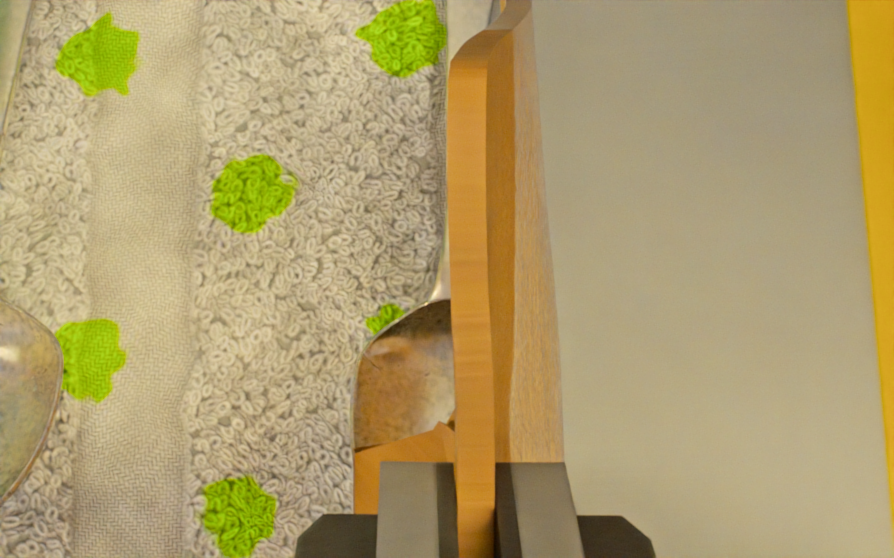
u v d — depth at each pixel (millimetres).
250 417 255
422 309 249
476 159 147
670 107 268
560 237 264
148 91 272
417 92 267
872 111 263
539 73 272
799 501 249
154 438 256
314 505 250
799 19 270
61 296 263
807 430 252
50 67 274
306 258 261
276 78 270
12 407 257
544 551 144
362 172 264
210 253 263
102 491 254
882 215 259
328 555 152
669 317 258
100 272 264
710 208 263
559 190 266
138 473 254
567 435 255
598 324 259
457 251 149
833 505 248
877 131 262
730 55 269
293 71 270
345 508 250
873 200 259
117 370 259
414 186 263
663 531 249
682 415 254
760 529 248
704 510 250
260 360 257
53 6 277
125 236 265
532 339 202
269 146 267
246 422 255
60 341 261
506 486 156
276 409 255
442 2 271
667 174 265
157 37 274
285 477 252
